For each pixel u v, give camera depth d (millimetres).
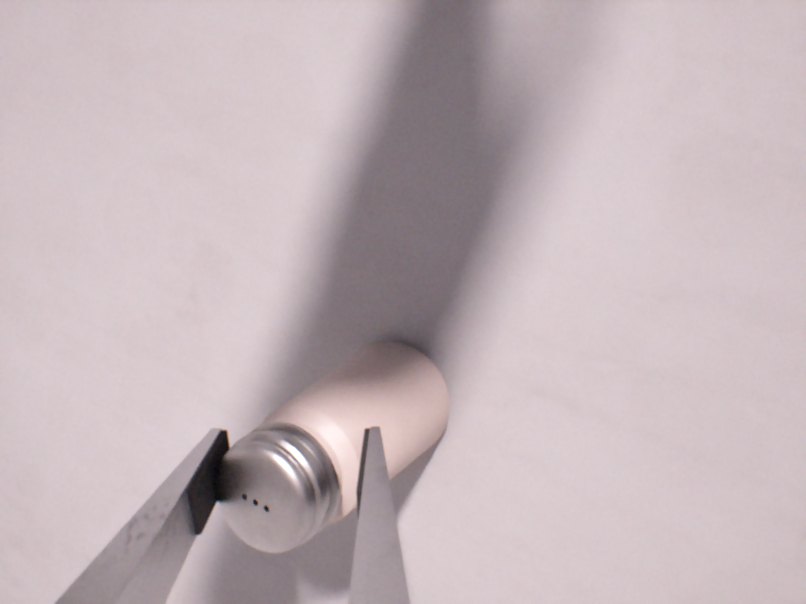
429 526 268
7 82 346
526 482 244
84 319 349
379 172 250
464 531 260
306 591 307
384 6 237
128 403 344
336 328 272
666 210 205
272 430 175
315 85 257
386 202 251
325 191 263
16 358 386
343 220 261
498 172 228
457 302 244
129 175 314
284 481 158
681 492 217
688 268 204
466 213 236
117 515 366
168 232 308
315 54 254
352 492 180
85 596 117
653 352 214
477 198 233
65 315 357
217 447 174
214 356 308
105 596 117
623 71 203
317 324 276
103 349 346
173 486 154
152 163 306
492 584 258
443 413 240
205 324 307
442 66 231
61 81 326
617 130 207
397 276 254
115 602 116
